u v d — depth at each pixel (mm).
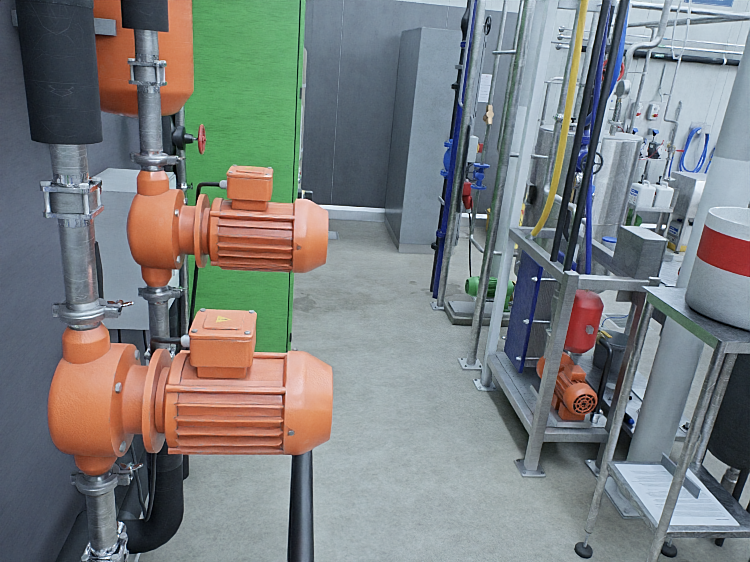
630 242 2615
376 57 6489
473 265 5823
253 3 2505
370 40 6422
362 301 4721
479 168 3984
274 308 3007
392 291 4981
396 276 5338
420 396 3448
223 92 2618
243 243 1180
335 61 6462
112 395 806
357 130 6747
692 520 1994
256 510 2488
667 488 2140
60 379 806
